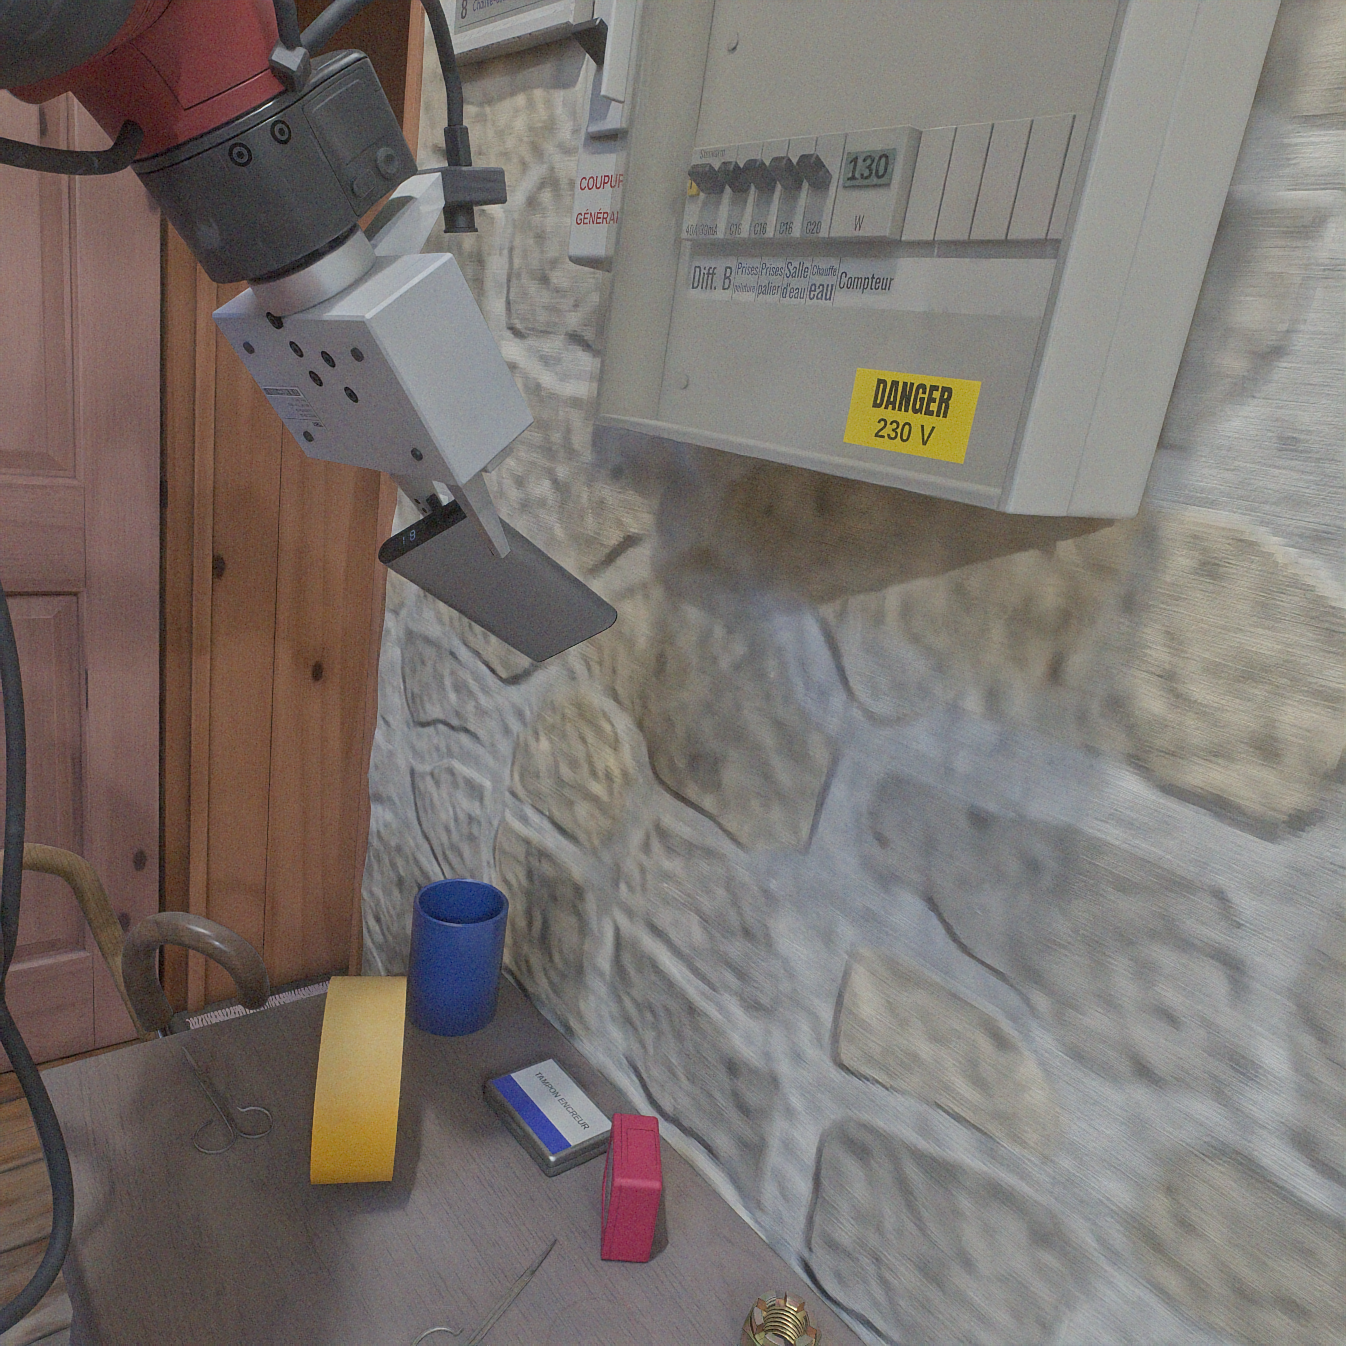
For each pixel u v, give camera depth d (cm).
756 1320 55.8
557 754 81.3
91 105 37.0
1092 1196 48.4
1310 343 38.8
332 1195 63.1
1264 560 40.3
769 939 64.2
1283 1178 41.8
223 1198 61.7
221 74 36.2
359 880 113.8
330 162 40.1
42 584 152.4
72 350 146.2
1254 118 39.6
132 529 157.4
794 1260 64.4
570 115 73.8
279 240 39.9
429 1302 57.0
